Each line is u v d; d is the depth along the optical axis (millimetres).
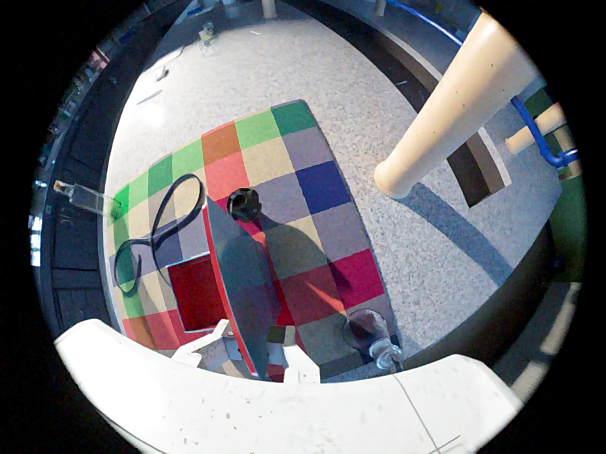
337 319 251
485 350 955
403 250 271
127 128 335
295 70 345
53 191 386
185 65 379
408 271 265
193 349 64
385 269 266
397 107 324
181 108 332
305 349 243
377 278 261
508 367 598
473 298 252
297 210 279
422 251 271
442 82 99
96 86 612
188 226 276
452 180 294
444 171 297
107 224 277
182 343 239
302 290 259
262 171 291
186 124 320
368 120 314
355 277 262
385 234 276
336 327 248
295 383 55
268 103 323
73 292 466
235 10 514
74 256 553
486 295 252
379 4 405
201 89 342
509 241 271
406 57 452
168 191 284
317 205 280
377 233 276
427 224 278
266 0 345
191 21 539
